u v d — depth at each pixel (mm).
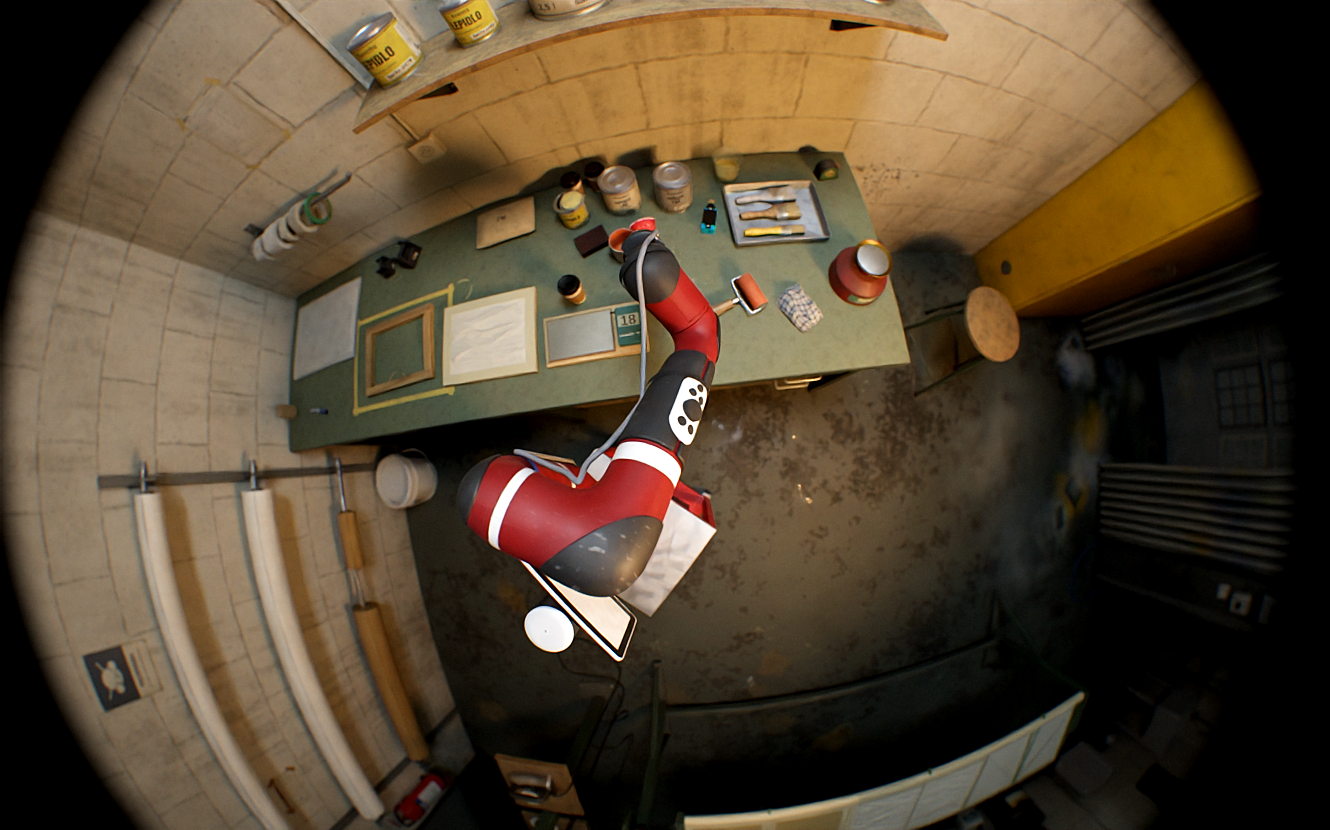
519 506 360
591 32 389
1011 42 324
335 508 1472
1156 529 830
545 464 483
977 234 1388
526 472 395
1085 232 775
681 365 516
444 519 1979
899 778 1506
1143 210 432
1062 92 377
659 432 441
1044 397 1530
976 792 663
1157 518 836
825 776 1595
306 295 1237
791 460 1750
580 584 352
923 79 573
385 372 1130
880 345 925
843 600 1675
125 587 332
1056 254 992
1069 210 820
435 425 1090
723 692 1729
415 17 363
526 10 398
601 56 598
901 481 1665
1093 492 1418
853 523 1691
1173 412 1132
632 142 927
